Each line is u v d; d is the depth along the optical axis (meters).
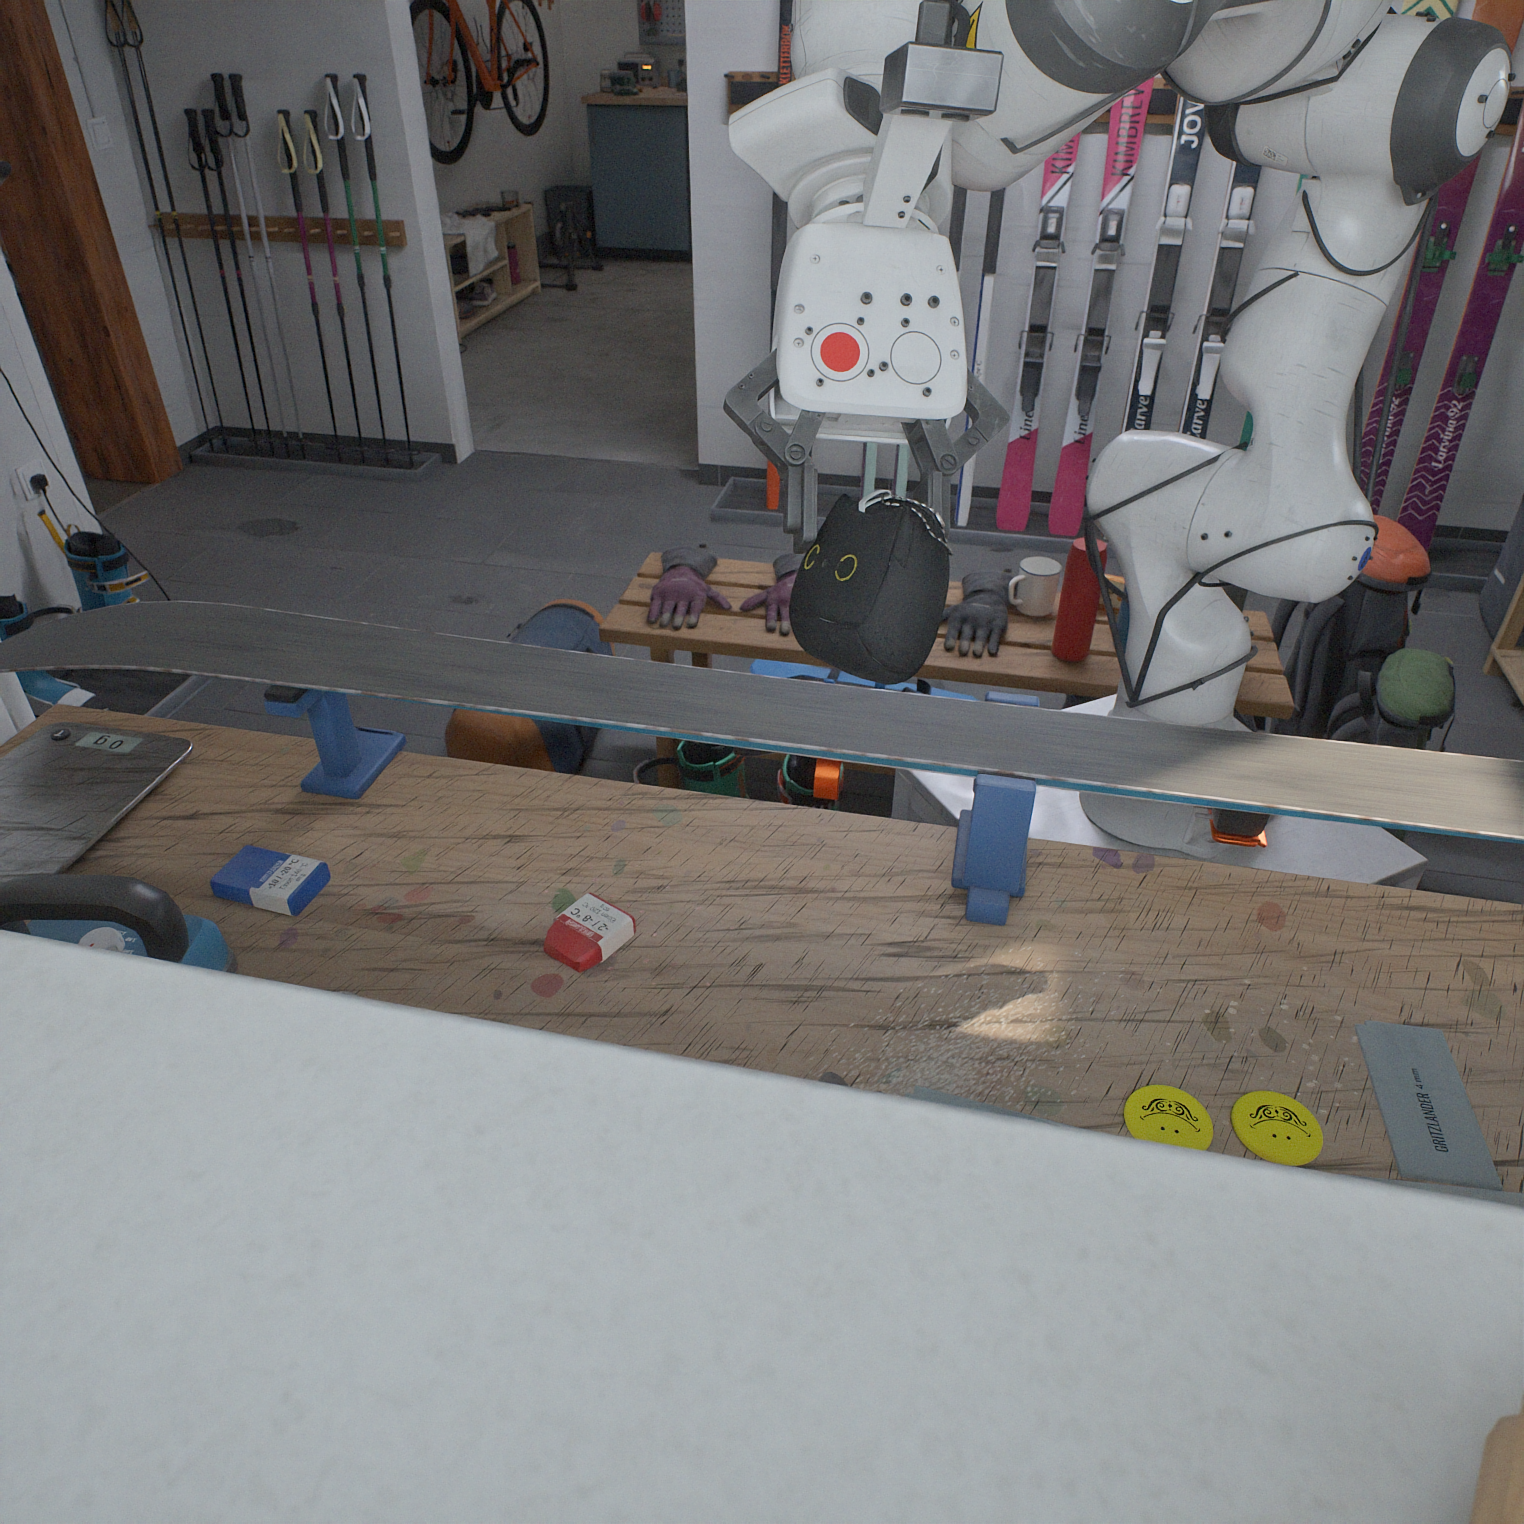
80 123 3.518
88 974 0.302
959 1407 0.210
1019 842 0.848
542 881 0.944
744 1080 0.272
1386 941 0.880
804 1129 0.261
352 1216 0.243
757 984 0.848
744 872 0.952
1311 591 0.933
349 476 4.077
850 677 2.878
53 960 0.306
